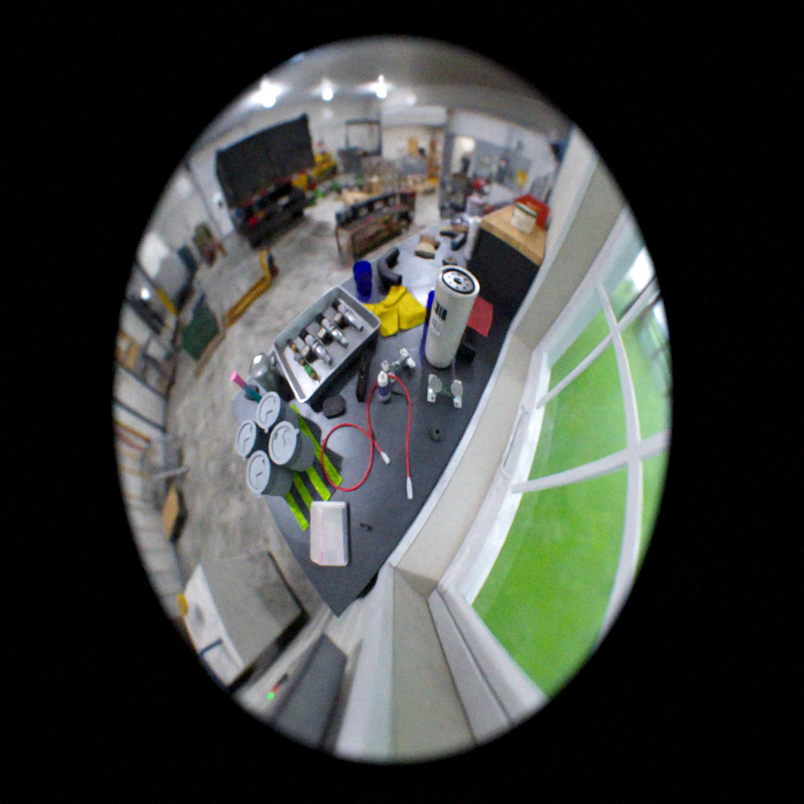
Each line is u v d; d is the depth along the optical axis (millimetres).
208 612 329
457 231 891
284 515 374
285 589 915
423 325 603
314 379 504
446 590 271
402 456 437
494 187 4209
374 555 348
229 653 269
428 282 707
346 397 501
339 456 438
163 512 835
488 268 578
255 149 1513
